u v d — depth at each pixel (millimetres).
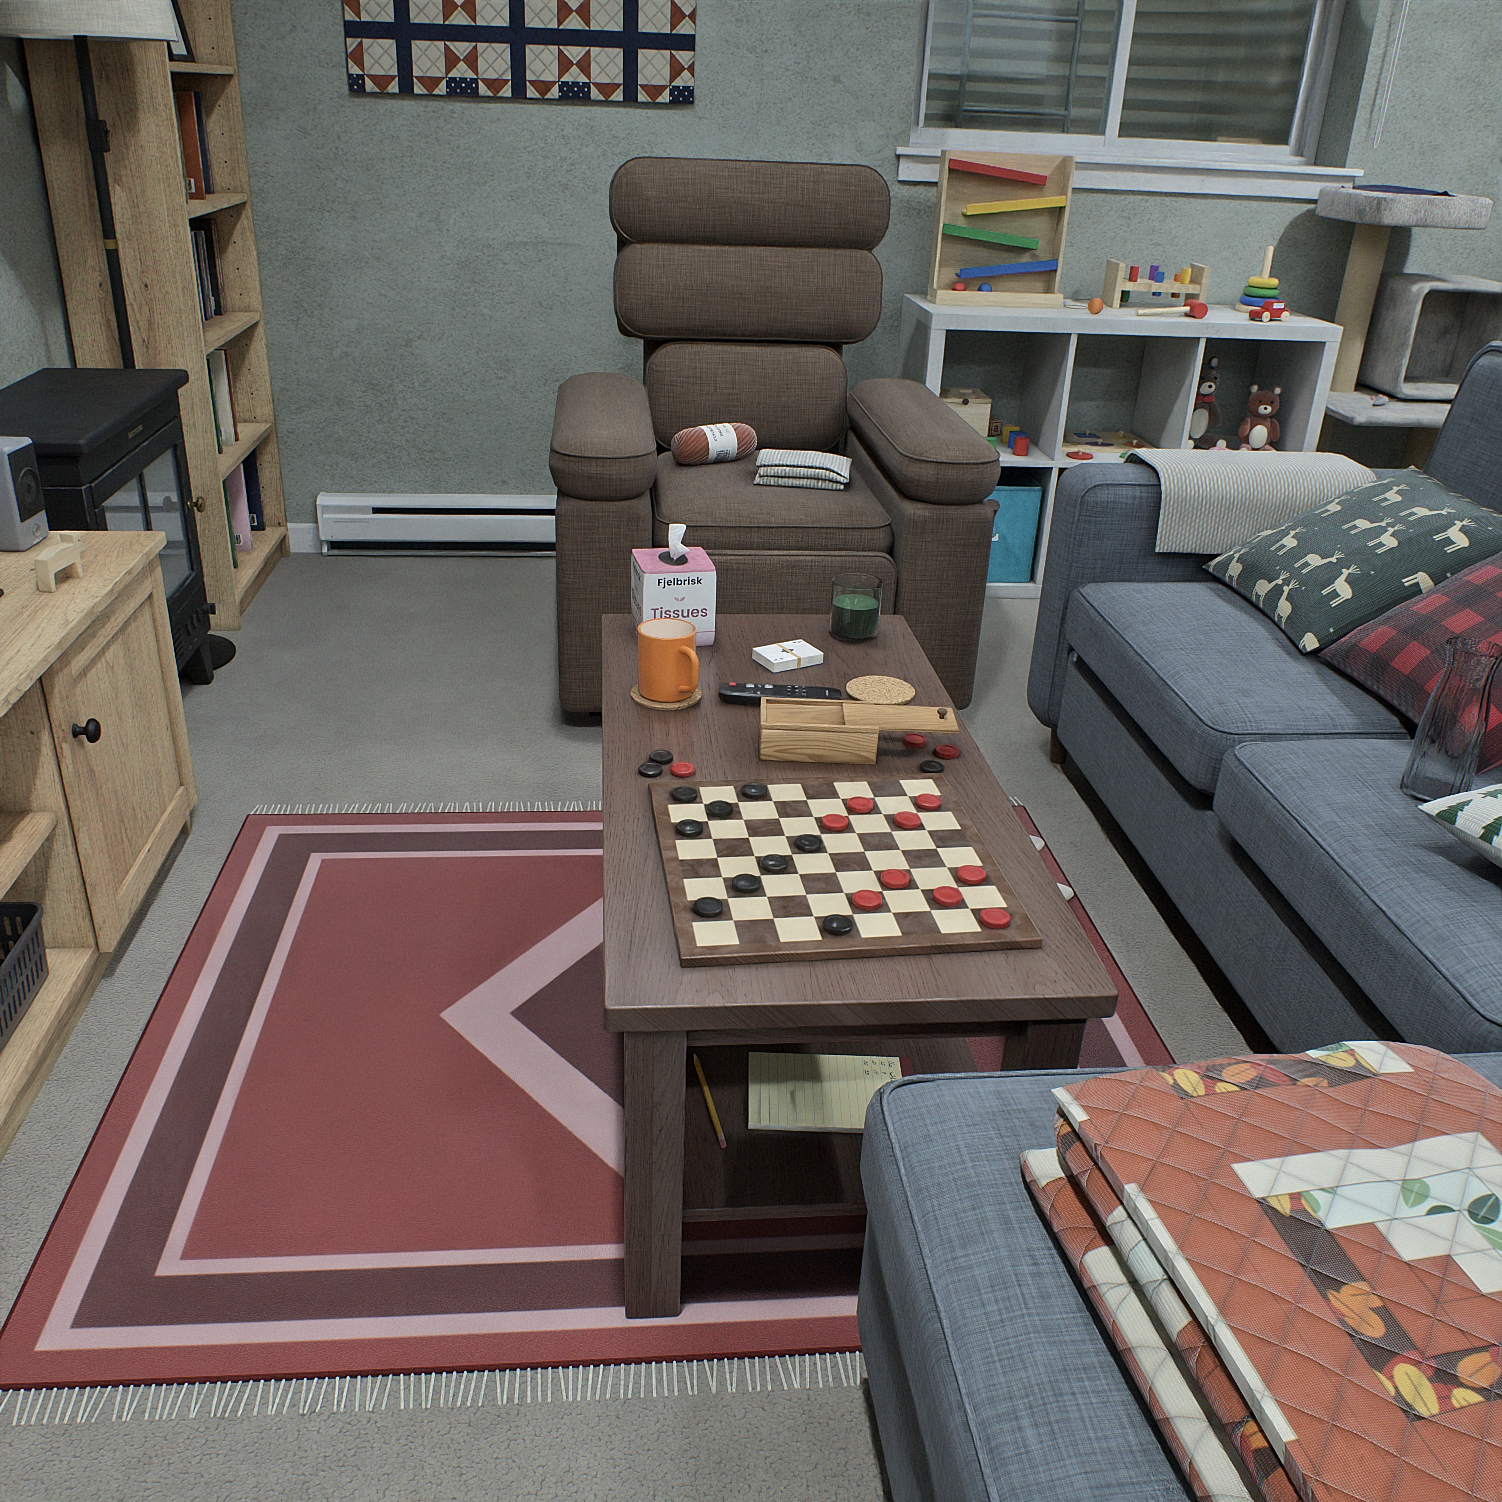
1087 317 3351
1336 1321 819
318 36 3227
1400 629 1953
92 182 2766
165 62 2680
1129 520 2444
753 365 3127
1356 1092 1018
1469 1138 968
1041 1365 905
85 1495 1245
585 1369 1398
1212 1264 855
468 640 3234
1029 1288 963
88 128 2553
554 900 2200
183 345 2929
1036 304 3473
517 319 3571
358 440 3674
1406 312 3488
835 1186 1451
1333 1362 788
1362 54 3493
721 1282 1502
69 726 1778
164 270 2857
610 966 1294
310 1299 1457
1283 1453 744
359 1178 1623
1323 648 2168
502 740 2745
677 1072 1302
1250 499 2412
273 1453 1295
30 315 2721
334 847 2325
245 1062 1806
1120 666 2210
